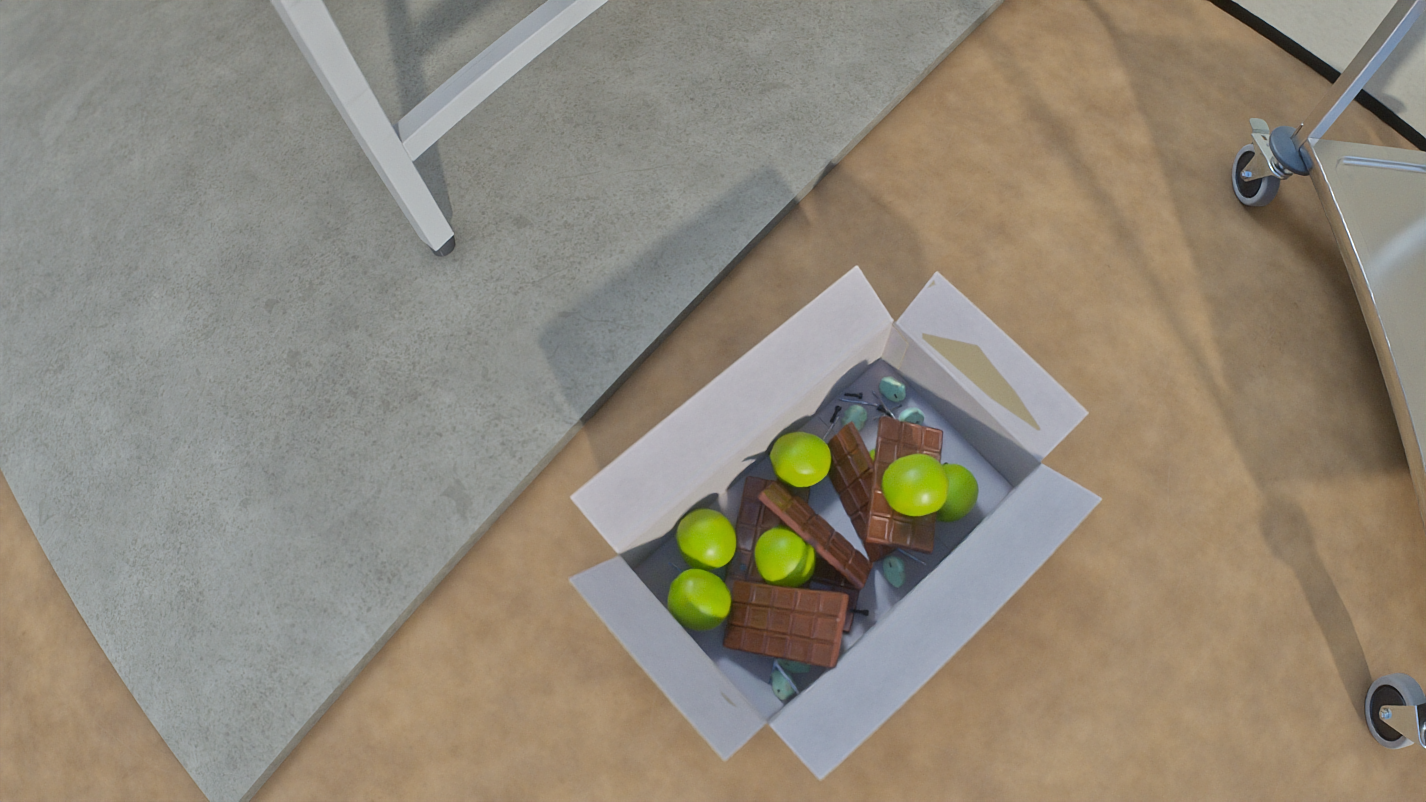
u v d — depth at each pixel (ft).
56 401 3.277
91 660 2.909
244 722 2.764
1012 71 3.980
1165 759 2.767
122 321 3.429
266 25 4.154
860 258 3.559
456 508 3.082
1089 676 2.897
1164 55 4.058
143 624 2.895
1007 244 3.584
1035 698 2.875
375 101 2.595
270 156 3.761
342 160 3.726
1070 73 3.984
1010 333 3.421
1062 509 2.680
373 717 2.866
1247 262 3.558
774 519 3.088
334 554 3.014
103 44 4.234
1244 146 3.562
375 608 2.938
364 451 3.170
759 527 3.080
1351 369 3.348
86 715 2.819
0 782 2.673
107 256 3.578
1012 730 2.835
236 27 4.169
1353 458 3.188
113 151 3.853
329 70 2.342
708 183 3.612
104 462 3.160
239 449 3.178
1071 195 3.687
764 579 2.903
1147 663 2.906
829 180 3.714
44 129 3.978
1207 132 3.853
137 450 3.180
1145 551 3.067
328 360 3.323
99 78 4.106
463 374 3.288
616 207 3.572
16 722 2.784
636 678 2.929
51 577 3.042
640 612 2.594
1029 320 3.443
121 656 2.841
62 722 2.800
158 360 3.343
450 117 2.961
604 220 3.548
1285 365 3.358
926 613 2.611
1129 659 2.914
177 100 3.966
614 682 2.924
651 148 3.691
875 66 3.874
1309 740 2.755
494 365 3.300
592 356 3.308
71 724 2.800
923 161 3.755
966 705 2.874
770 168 3.639
